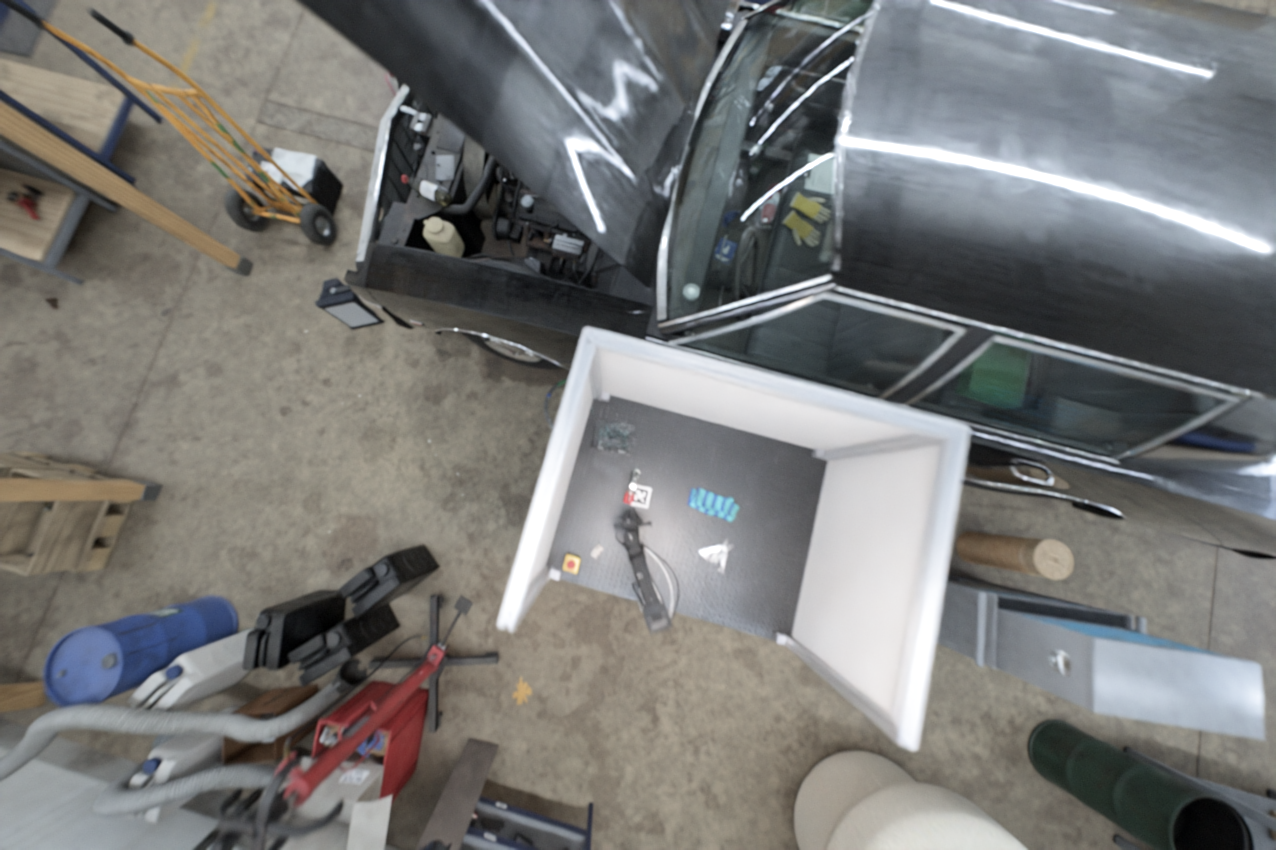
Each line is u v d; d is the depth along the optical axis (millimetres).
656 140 1445
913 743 1000
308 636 2141
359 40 890
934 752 2320
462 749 2345
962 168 1229
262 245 2749
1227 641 2379
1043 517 2477
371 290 1804
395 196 2085
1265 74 1264
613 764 2327
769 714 2353
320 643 1964
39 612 2462
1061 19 1295
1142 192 1207
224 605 2424
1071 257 1197
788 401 1276
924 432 1121
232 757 2112
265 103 2885
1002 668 1647
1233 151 1223
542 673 2392
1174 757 2305
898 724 1017
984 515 2482
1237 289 1181
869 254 1226
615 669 2391
